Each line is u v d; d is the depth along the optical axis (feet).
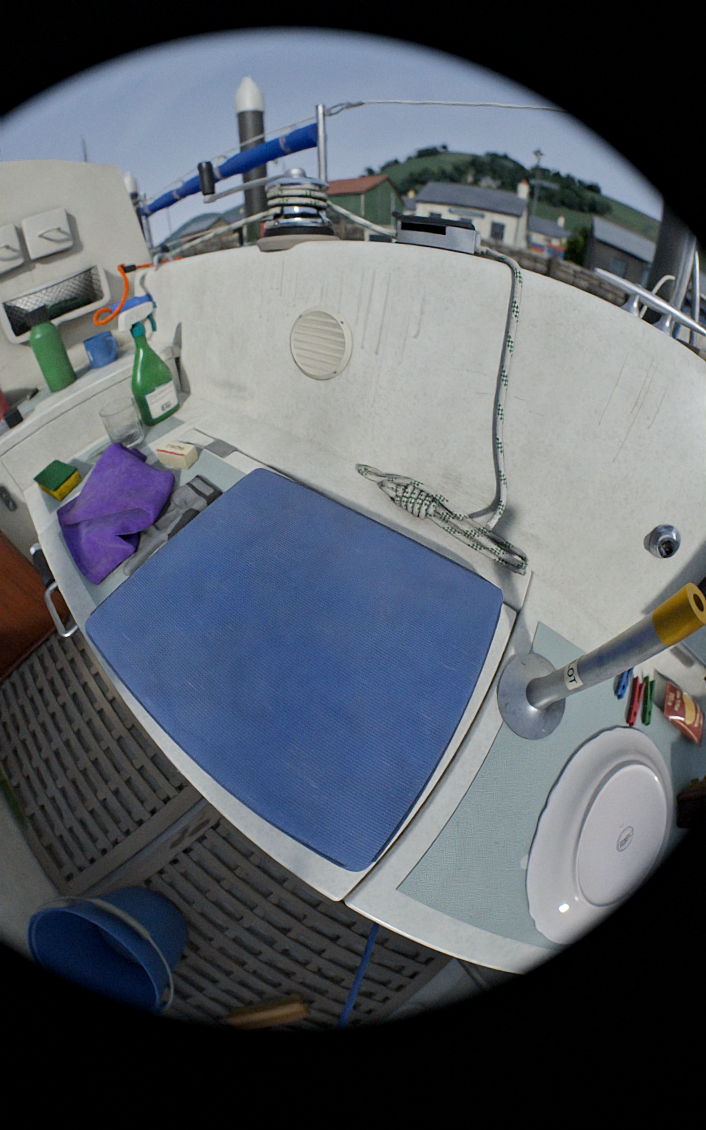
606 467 0.764
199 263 1.636
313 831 0.537
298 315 1.432
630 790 0.410
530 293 0.702
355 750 0.669
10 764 1.481
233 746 0.689
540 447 0.956
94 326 2.201
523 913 0.292
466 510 1.341
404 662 0.820
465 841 0.542
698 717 0.399
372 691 0.772
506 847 0.488
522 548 1.178
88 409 1.916
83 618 1.127
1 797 1.222
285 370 1.684
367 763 0.644
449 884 0.452
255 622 0.927
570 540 0.980
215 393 2.207
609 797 0.434
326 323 1.337
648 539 0.688
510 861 0.449
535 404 0.901
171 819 1.387
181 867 1.168
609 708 0.688
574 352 0.692
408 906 0.428
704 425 0.382
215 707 0.760
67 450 1.936
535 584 1.119
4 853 0.788
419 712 0.720
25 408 1.784
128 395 2.125
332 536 1.139
